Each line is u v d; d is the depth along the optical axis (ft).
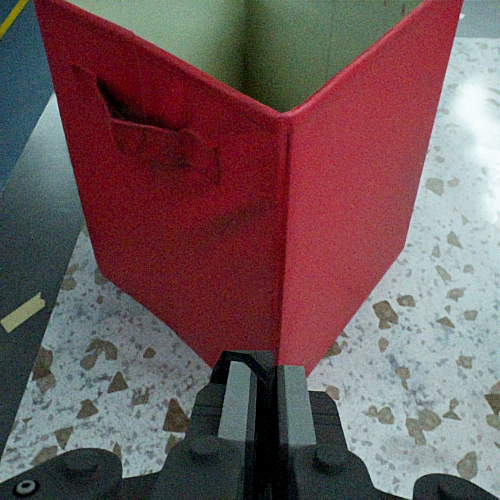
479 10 3.553
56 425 1.628
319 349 1.700
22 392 1.706
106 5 1.586
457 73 3.008
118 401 1.681
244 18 2.094
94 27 1.242
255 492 0.389
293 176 1.074
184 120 1.178
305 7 1.885
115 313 1.904
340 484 0.259
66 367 1.759
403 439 1.608
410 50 1.328
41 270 2.040
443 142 2.583
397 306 1.934
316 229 1.276
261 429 0.373
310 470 0.268
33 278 2.014
